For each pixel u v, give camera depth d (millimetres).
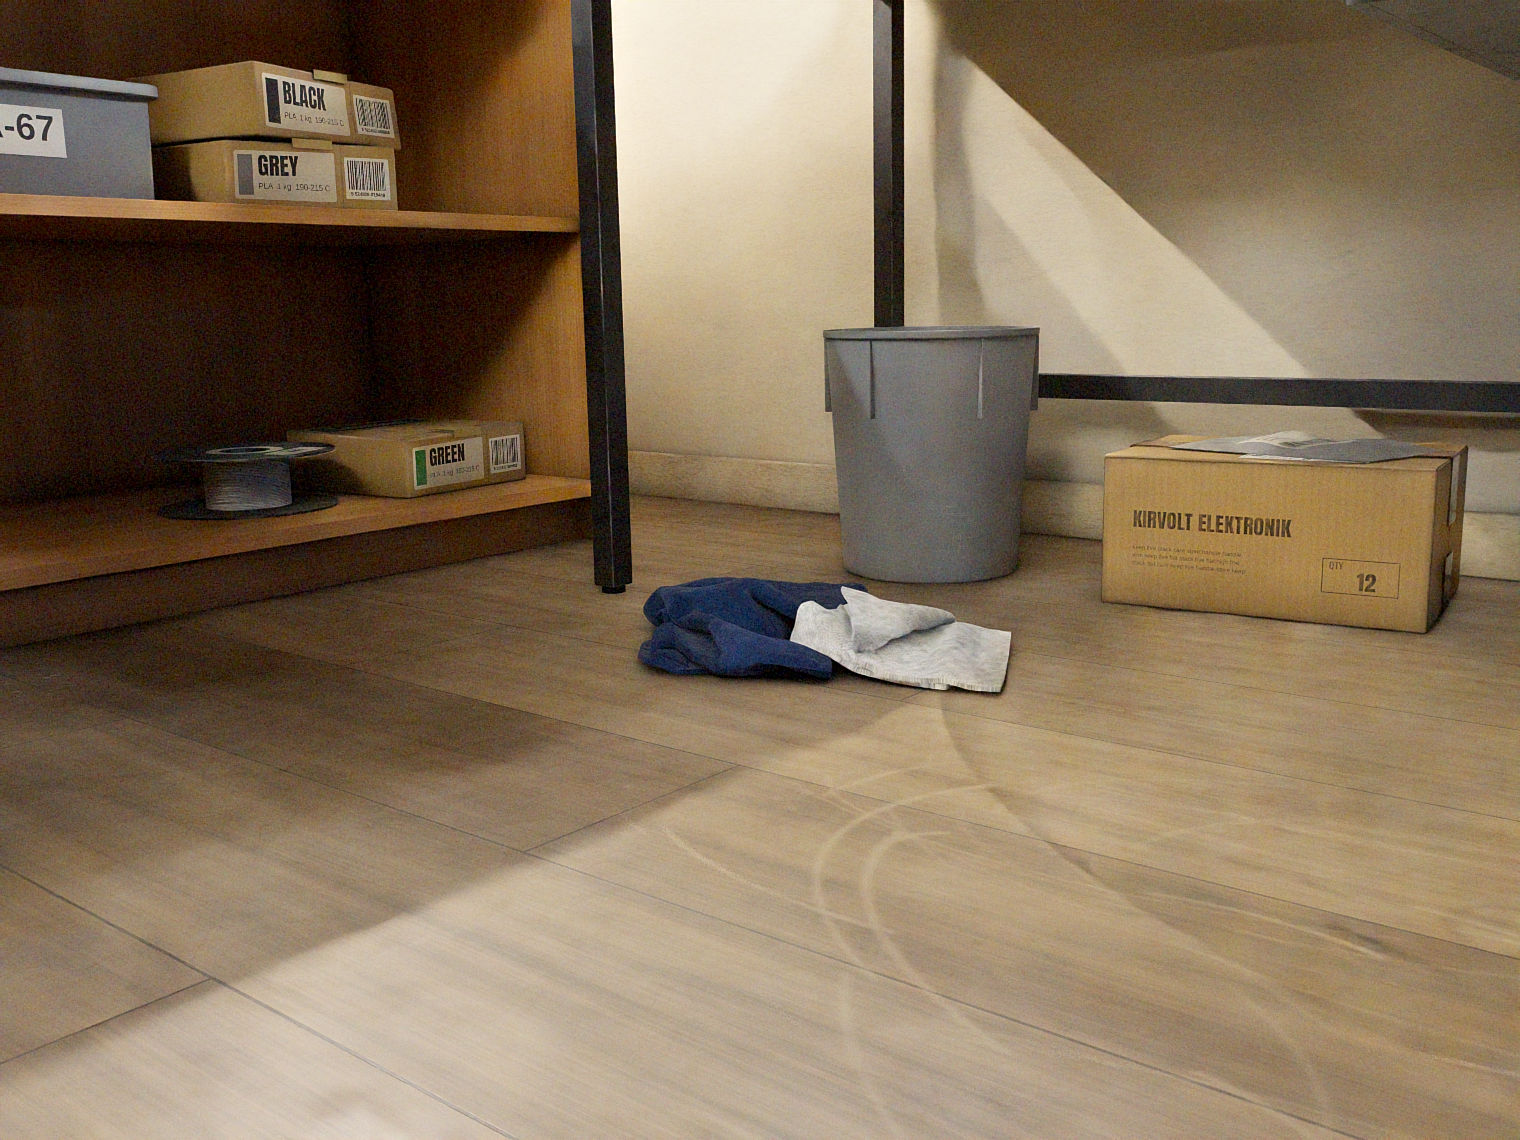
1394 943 673
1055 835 815
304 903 743
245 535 1451
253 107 1491
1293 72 1563
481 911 728
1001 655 1199
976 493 1518
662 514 2077
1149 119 1673
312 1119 545
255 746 1011
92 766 974
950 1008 620
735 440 2156
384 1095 560
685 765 951
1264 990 631
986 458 1513
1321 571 1308
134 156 1440
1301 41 1553
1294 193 1582
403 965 670
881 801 876
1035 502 1832
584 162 1438
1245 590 1348
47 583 1303
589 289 1461
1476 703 1058
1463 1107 538
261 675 1207
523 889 755
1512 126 1437
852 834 823
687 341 2187
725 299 2126
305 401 2029
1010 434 1527
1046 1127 530
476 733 1031
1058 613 1382
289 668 1229
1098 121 1713
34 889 768
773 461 2103
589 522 1861
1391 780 896
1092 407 1776
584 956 676
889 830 828
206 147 1502
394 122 1658
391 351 2071
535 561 1717
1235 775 911
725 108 2070
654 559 1715
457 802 889
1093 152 1723
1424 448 1359
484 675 1193
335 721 1068
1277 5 1563
